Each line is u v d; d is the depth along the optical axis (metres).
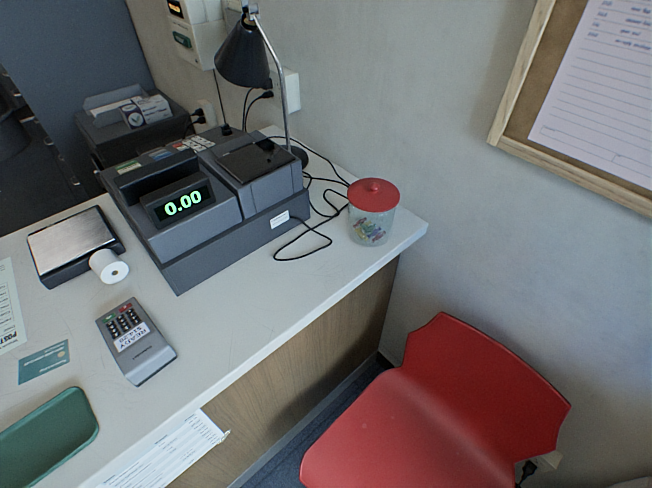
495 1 0.501
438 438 0.957
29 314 0.665
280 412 1.072
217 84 1.384
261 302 0.689
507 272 0.742
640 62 0.403
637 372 0.619
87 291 0.705
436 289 0.966
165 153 0.817
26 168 2.648
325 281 0.726
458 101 0.630
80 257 0.721
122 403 0.551
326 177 0.982
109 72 1.884
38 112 1.762
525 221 0.648
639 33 0.391
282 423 1.152
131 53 1.905
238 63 0.856
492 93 0.575
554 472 0.965
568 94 0.480
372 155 0.889
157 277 0.731
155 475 0.726
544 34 0.466
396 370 1.049
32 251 0.716
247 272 0.742
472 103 0.611
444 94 0.645
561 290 0.661
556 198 0.580
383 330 1.361
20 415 0.535
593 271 0.593
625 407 0.676
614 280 0.572
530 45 0.479
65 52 1.702
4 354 0.606
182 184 0.587
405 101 0.722
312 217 0.864
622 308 0.584
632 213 0.502
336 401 1.448
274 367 0.845
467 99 0.614
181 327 0.649
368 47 0.724
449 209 0.780
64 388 0.566
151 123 1.757
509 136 0.578
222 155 0.739
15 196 2.404
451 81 0.620
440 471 0.900
